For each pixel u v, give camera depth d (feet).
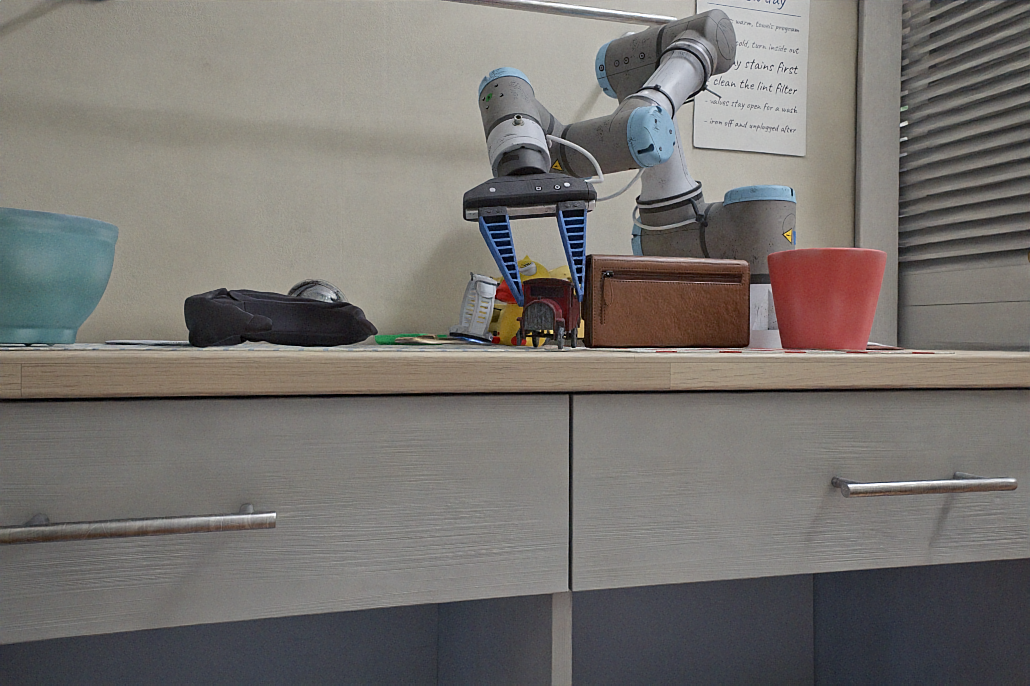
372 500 1.983
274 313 2.581
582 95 4.039
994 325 3.992
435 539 2.026
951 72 4.251
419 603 2.015
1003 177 3.969
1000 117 4.032
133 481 1.838
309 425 1.942
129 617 1.837
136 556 1.840
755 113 4.293
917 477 2.421
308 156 3.677
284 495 1.927
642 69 3.387
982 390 2.487
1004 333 3.943
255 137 3.615
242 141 3.601
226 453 1.891
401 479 2.003
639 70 3.397
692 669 4.107
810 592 4.295
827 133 4.427
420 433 2.015
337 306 2.563
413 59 3.808
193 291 3.545
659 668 4.057
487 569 2.063
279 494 1.924
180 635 3.451
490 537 2.065
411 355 1.960
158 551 1.853
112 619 1.828
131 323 3.479
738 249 3.399
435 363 1.974
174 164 3.526
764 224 3.349
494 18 3.915
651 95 2.964
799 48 4.365
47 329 2.241
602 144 2.887
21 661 3.294
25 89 3.375
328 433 1.954
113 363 1.780
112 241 2.372
